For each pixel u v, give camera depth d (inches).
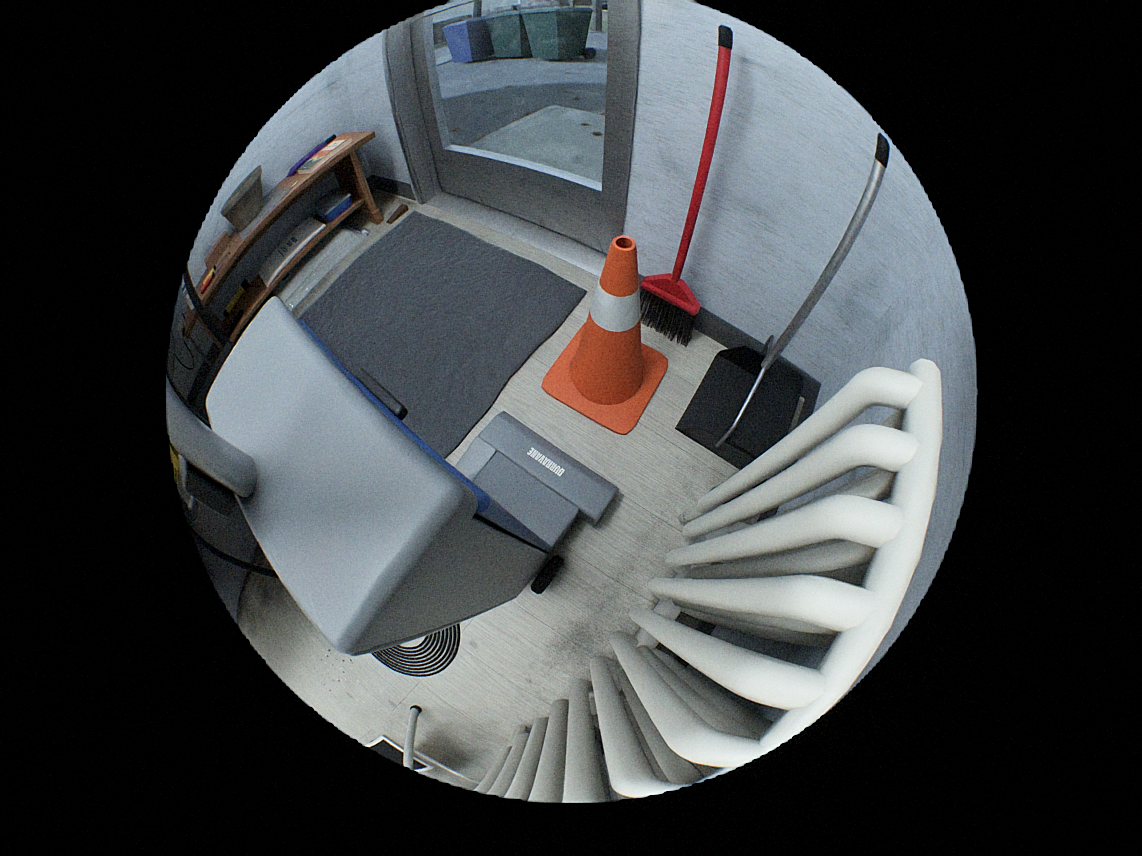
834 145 15.93
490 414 38.41
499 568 13.06
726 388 39.32
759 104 17.66
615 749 7.35
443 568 7.43
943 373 11.05
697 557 18.52
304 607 5.11
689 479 35.15
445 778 16.86
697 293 38.54
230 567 20.31
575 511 30.26
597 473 35.62
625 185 32.14
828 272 19.02
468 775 18.56
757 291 32.90
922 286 15.62
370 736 19.30
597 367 34.08
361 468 6.51
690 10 11.40
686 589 15.58
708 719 8.09
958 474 6.67
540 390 39.57
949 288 10.39
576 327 43.09
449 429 37.25
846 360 29.98
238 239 31.26
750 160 22.63
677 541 32.50
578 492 31.19
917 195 11.51
